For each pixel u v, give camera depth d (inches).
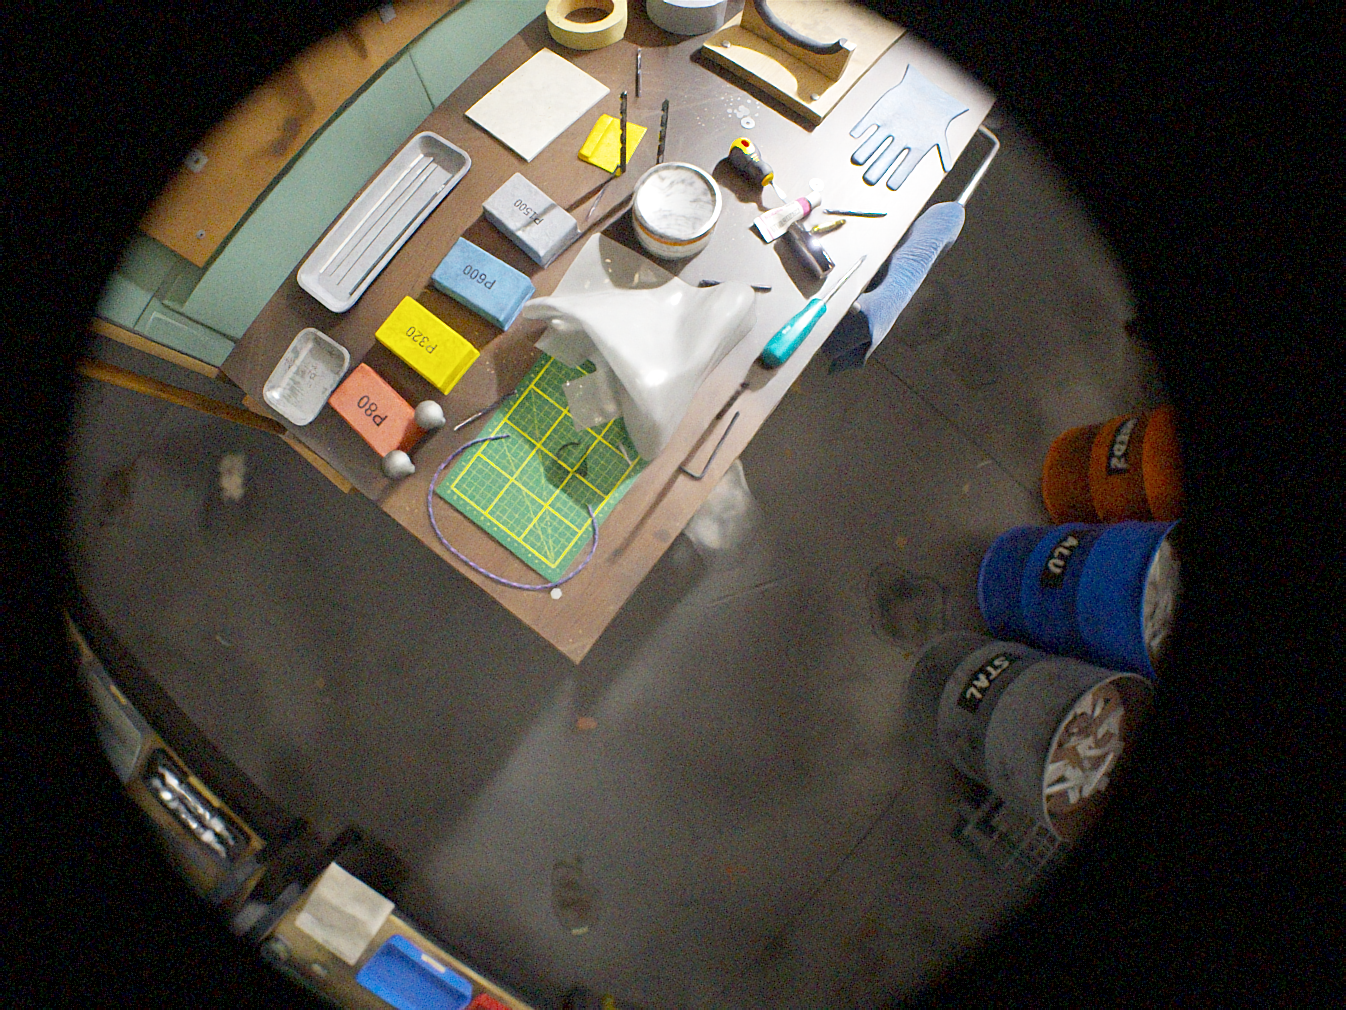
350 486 34.49
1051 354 57.14
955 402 57.02
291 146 17.65
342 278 22.48
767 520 56.72
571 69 22.81
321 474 57.34
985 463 56.74
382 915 47.68
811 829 55.41
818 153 22.74
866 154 22.50
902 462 56.82
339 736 56.24
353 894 47.78
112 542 57.31
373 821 55.84
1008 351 57.19
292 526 57.15
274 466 57.43
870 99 22.85
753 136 22.80
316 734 56.26
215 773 56.15
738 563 56.58
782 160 22.74
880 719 55.81
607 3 22.55
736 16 22.36
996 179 58.05
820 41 22.28
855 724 55.82
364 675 56.47
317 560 56.99
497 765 56.00
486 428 22.26
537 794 55.84
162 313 18.19
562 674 56.31
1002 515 56.50
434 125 22.97
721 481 56.92
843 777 55.60
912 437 56.92
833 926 54.90
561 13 22.71
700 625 56.37
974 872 54.92
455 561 22.19
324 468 34.54
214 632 56.79
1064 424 56.82
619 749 55.96
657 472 22.25
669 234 20.80
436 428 22.41
